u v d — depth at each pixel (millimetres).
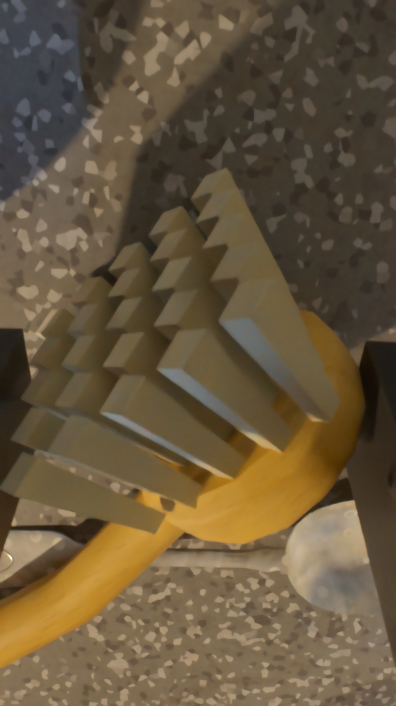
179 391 89
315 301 125
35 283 124
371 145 113
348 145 113
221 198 95
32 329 128
